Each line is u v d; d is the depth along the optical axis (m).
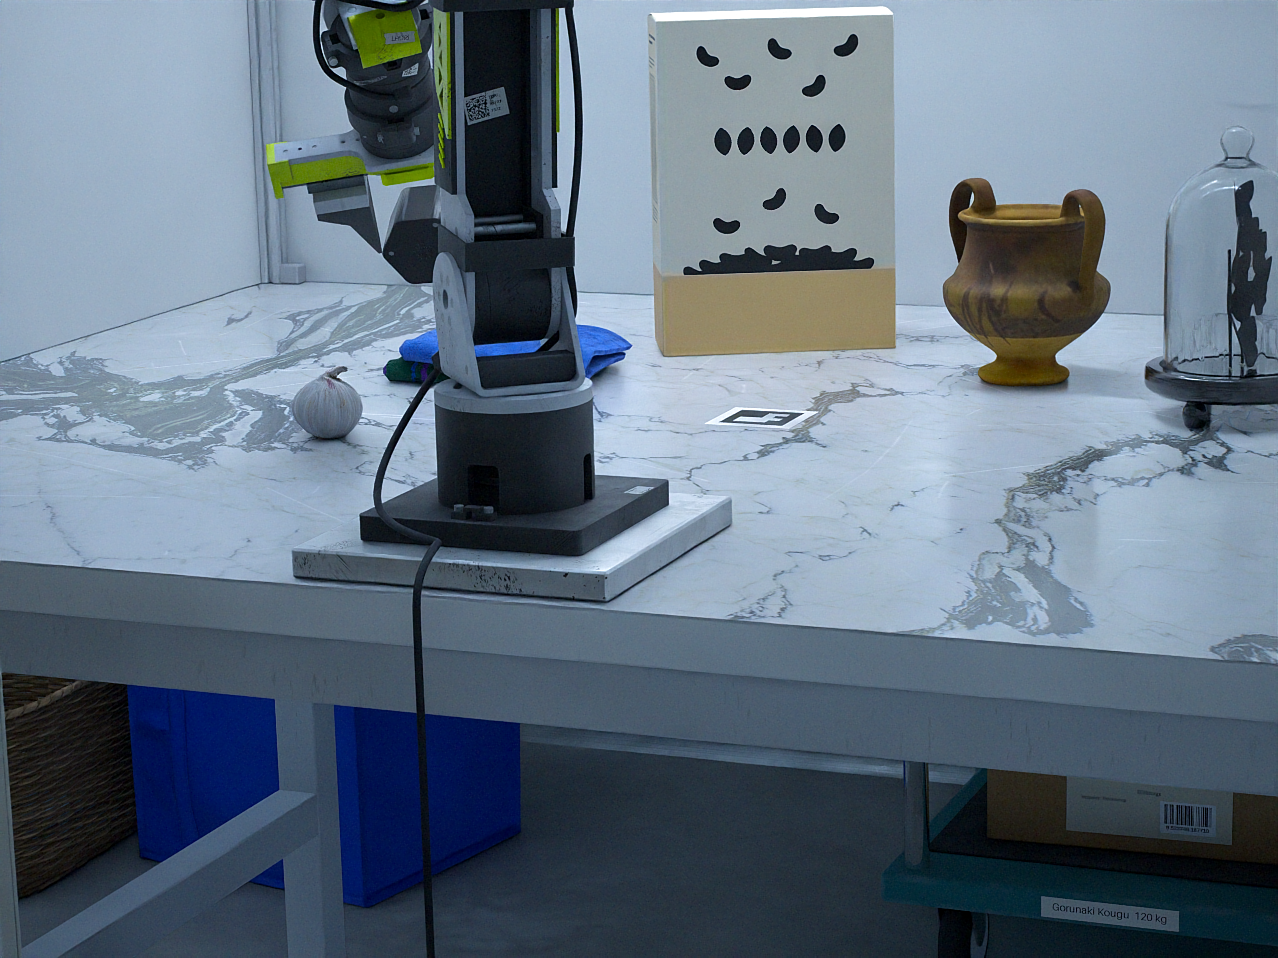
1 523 1.940
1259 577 1.728
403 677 1.765
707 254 2.456
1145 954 3.103
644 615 1.687
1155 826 2.928
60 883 3.391
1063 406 2.230
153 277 2.736
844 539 1.843
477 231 1.794
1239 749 1.583
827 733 1.670
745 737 1.689
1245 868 2.890
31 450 2.165
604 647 1.700
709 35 2.420
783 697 1.676
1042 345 2.294
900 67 2.654
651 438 2.152
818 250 2.463
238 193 2.868
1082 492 1.952
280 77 2.886
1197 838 2.916
